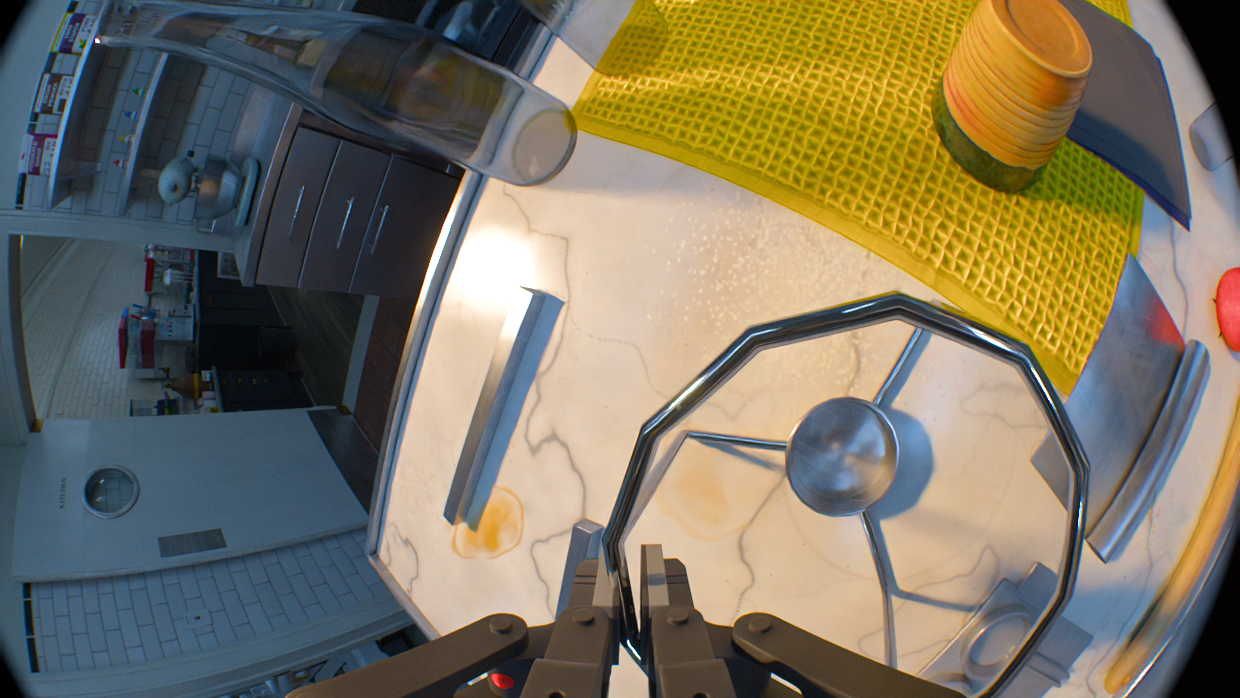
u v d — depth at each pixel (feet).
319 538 4.588
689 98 0.788
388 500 1.403
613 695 0.881
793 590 0.675
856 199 0.621
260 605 3.110
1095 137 0.284
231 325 8.041
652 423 0.308
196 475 3.745
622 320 0.888
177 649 1.841
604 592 0.314
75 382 4.136
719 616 0.752
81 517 1.732
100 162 1.865
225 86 2.935
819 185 0.657
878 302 0.224
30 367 2.862
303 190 3.065
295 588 3.650
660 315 0.842
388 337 6.479
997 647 0.393
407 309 6.174
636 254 0.871
